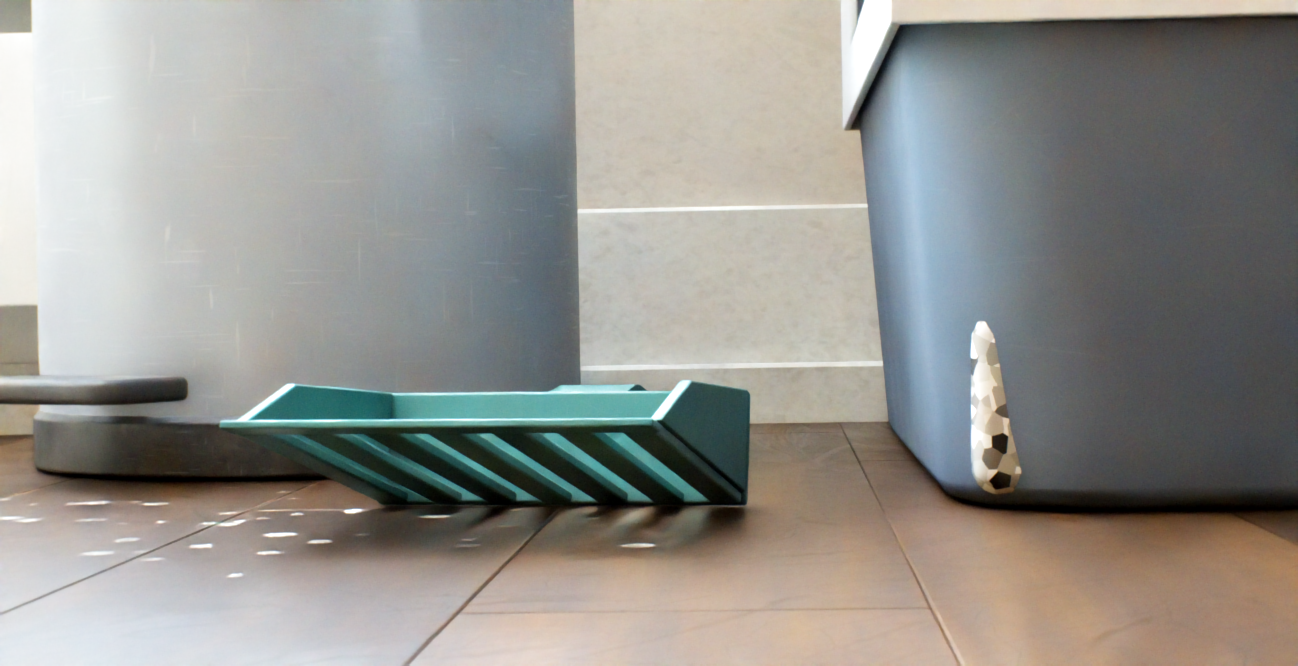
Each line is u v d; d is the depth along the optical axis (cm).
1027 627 39.9
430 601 44.7
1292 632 38.8
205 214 75.2
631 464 57.9
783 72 105.7
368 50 75.5
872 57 68.2
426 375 76.3
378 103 75.6
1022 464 60.2
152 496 70.0
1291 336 58.9
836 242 104.2
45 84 79.4
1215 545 51.9
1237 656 36.4
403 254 76.0
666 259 104.6
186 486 73.6
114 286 76.6
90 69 77.1
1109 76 58.6
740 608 42.9
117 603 45.2
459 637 39.9
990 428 60.3
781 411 103.2
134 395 72.1
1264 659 36.1
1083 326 59.2
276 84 75.0
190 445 75.2
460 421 53.8
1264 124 58.5
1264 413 59.1
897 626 40.3
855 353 104.3
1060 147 58.9
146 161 75.9
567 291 81.8
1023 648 37.6
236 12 75.0
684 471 58.5
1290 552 50.3
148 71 75.8
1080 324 59.2
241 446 74.9
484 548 53.9
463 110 77.1
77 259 77.8
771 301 104.4
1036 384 59.7
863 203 105.6
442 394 65.6
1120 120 58.7
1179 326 59.0
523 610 43.2
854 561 50.1
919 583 46.6
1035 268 59.4
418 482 61.6
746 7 105.7
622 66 106.0
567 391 67.6
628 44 106.0
